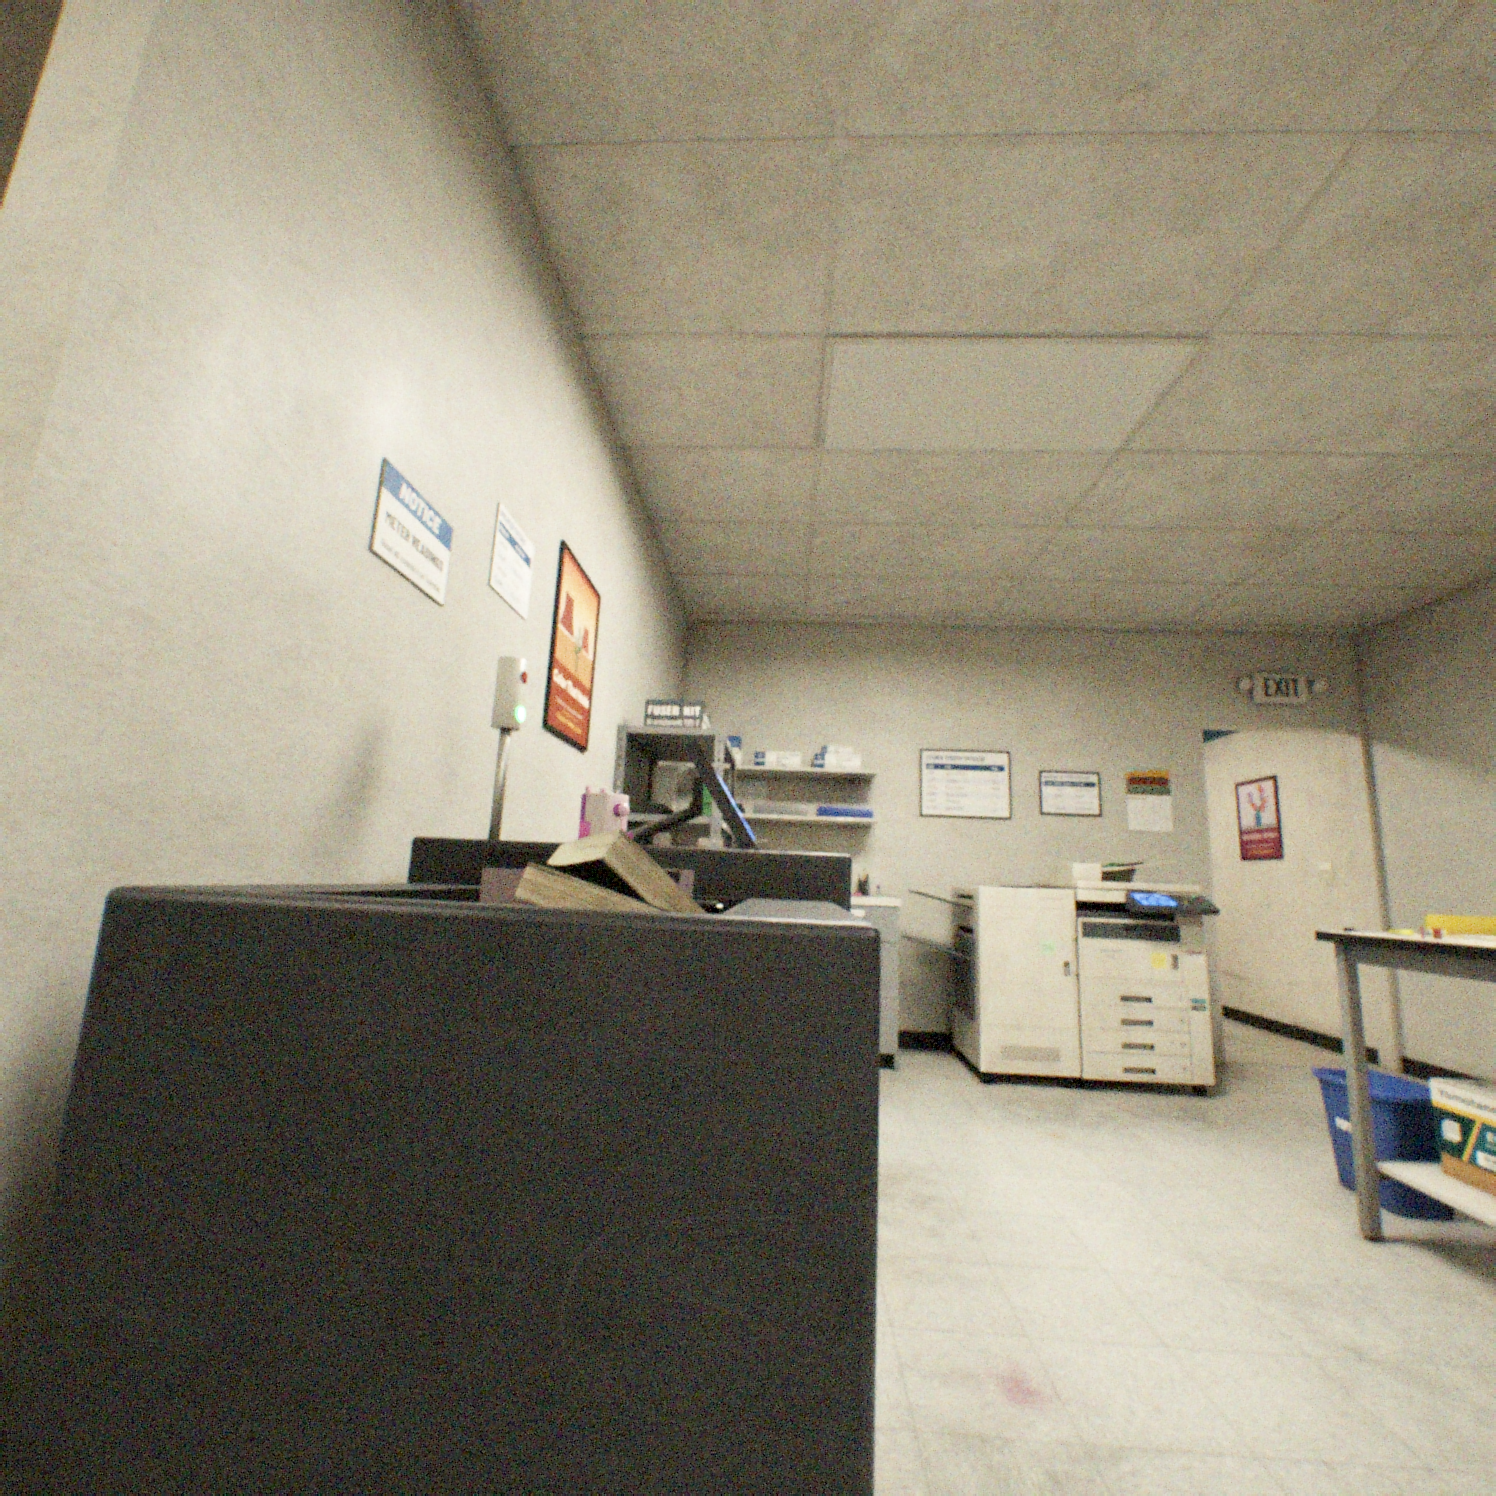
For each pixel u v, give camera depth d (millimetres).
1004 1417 1295
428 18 1321
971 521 3364
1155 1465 1194
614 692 2918
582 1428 519
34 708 675
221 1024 589
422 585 1375
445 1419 525
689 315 2195
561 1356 529
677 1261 536
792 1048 559
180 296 817
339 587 1130
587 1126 558
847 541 3619
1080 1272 1808
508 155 1703
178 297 815
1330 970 4661
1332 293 1996
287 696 1021
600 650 2684
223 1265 554
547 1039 571
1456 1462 1213
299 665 1044
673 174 1748
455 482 1503
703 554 3838
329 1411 531
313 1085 575
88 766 730
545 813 2134
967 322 2173
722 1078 558
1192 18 1377
